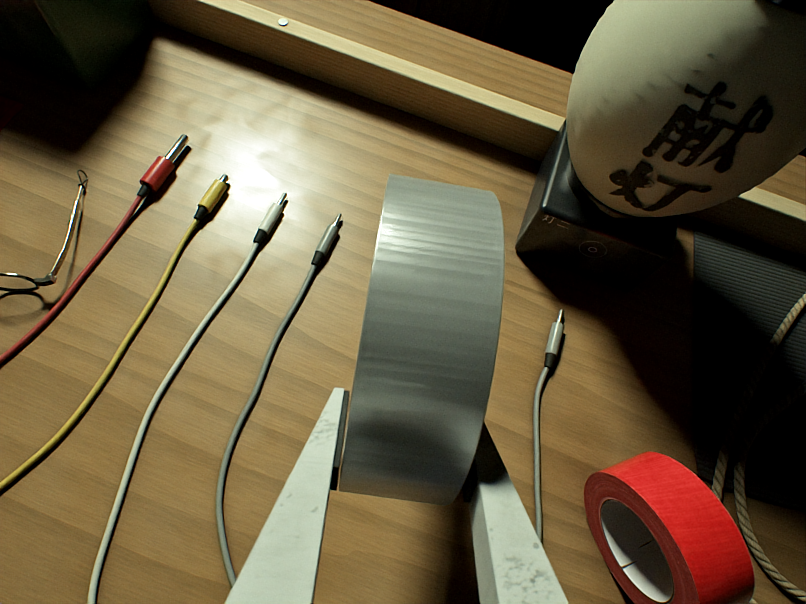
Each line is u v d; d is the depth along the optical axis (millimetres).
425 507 315
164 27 458
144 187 374
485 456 150
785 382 379
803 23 207
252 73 448
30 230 361
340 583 292
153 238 369
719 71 222
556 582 118
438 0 776
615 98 258
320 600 287
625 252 354
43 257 353
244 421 323
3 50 407
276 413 328
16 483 294
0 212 364
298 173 409
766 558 320
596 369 368
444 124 445
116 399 320
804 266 428
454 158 435
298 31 420
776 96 223
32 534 284
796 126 235
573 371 365
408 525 309
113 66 427
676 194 273
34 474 297
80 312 340
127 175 389
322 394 337
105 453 306
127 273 356
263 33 428
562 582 306
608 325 384
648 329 387
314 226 390
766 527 335
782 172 475
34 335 329
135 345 335
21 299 339
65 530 287
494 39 848
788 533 335
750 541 324
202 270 363
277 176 405
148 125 411
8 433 304
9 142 389
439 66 480
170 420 318
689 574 237
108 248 360
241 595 105
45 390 317
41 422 309
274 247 378
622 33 250
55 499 293
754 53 215
